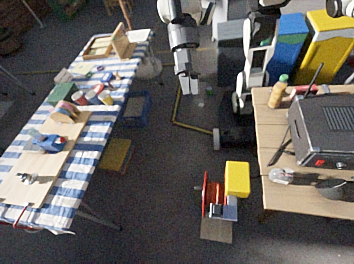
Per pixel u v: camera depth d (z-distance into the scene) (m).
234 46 1.717
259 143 0.863
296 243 1.198
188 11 0.493
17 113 2.621
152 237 1.381
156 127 1.992
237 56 1.802
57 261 1.412
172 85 2.338
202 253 1.264
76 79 1.555
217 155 1.668
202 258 1.248
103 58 1.669
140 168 1.741
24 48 3.918
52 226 0.864
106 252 1.382
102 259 1.361
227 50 1.760
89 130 1.178
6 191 1.003
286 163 0.786
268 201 0.715
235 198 0.791
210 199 0.925
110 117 1.210
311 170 0.750
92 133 1.158
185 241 1.325
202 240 1.309
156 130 1.968
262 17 0.901
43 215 0.901
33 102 2.706
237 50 1.749
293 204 0.693
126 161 1.734
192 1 0.478
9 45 3.637
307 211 0.671
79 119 1.229
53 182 0.989
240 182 0.758
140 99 2.134
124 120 1.948
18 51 3.800
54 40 3.878
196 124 1.913
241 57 1.806
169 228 1.395
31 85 2.995
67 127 1.206
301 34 1.533
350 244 1.147
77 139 1.146
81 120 1.220
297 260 1.150
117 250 1.376
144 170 1.721
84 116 1.237
